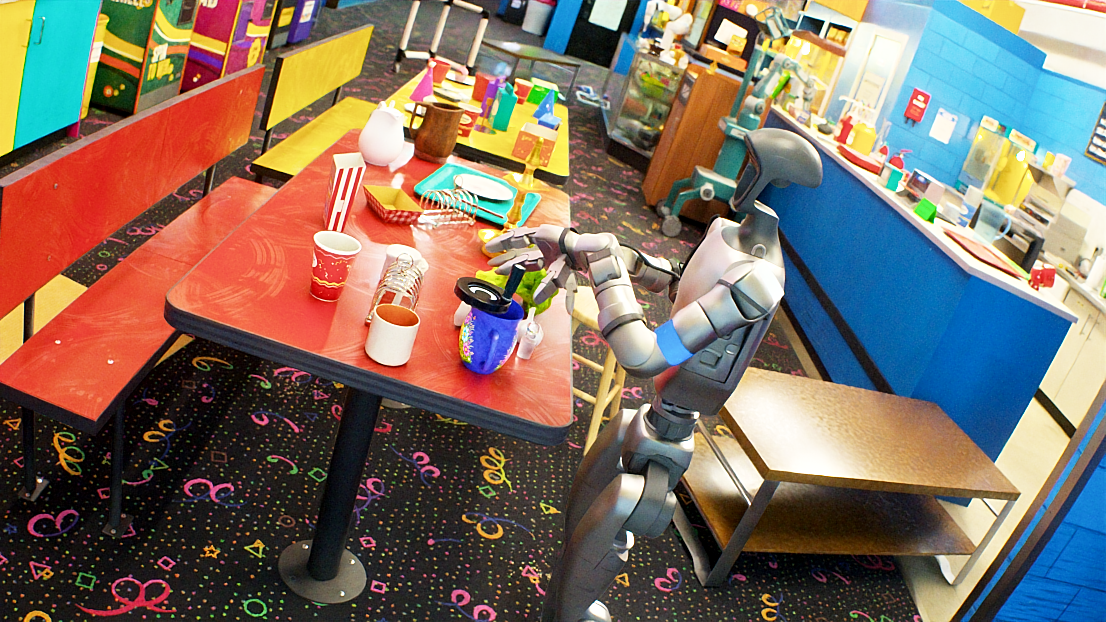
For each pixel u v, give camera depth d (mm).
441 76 3794
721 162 5503
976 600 2311
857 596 2560
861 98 8091
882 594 2611
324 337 1432
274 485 2162
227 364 2579
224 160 4188
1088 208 5939
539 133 3139
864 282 3891
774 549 2370
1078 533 2110
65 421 1447
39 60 3168
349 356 1405
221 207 2505
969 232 3895
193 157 2236
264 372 2616
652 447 1452
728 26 8632
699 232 5954
